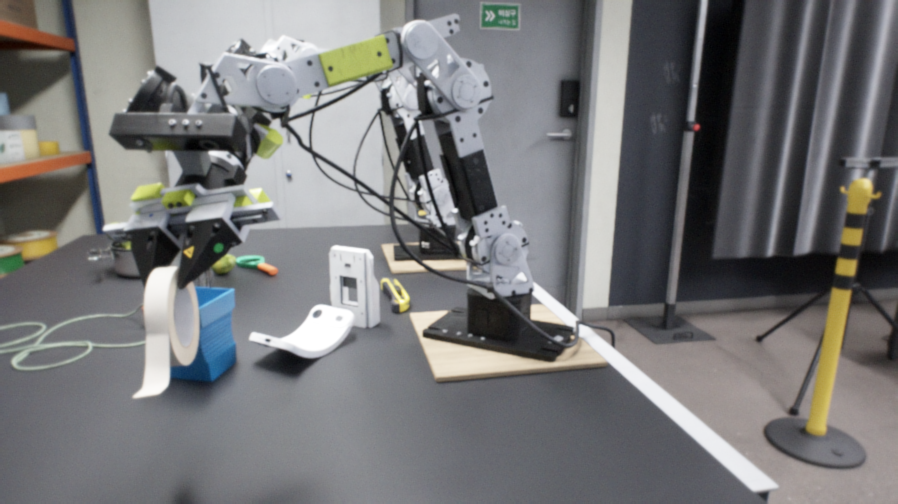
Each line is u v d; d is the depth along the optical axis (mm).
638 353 2715
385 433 634
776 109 2781
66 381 748
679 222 2854
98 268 1272
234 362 804
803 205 2918
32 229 2482
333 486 544
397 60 691
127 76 2410
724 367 2573
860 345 2827
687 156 2774
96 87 2397
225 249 562
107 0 2329
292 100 644
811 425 1962
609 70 2814
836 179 2943
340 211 2275
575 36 2854
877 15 2736
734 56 2754
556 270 3149
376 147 2241
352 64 664
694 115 2962
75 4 2311
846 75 2827
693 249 3156
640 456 595
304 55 1057
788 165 2891
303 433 633
